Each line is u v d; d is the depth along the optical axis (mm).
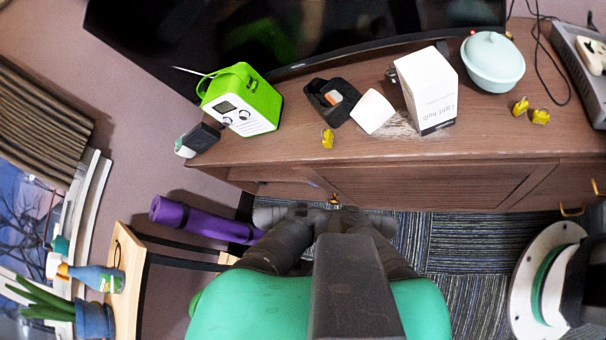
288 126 529
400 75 278
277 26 391
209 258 1029
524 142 212
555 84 172
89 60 540
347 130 427
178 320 825
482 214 601
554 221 373
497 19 202
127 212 712
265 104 497
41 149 369
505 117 244
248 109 470
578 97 127
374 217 122
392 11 295
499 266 485
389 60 431
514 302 362
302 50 443
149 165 805
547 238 358
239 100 443
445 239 659
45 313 211
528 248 405
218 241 1085
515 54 184
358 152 394
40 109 360
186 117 952
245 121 520
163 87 844
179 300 854
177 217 743
